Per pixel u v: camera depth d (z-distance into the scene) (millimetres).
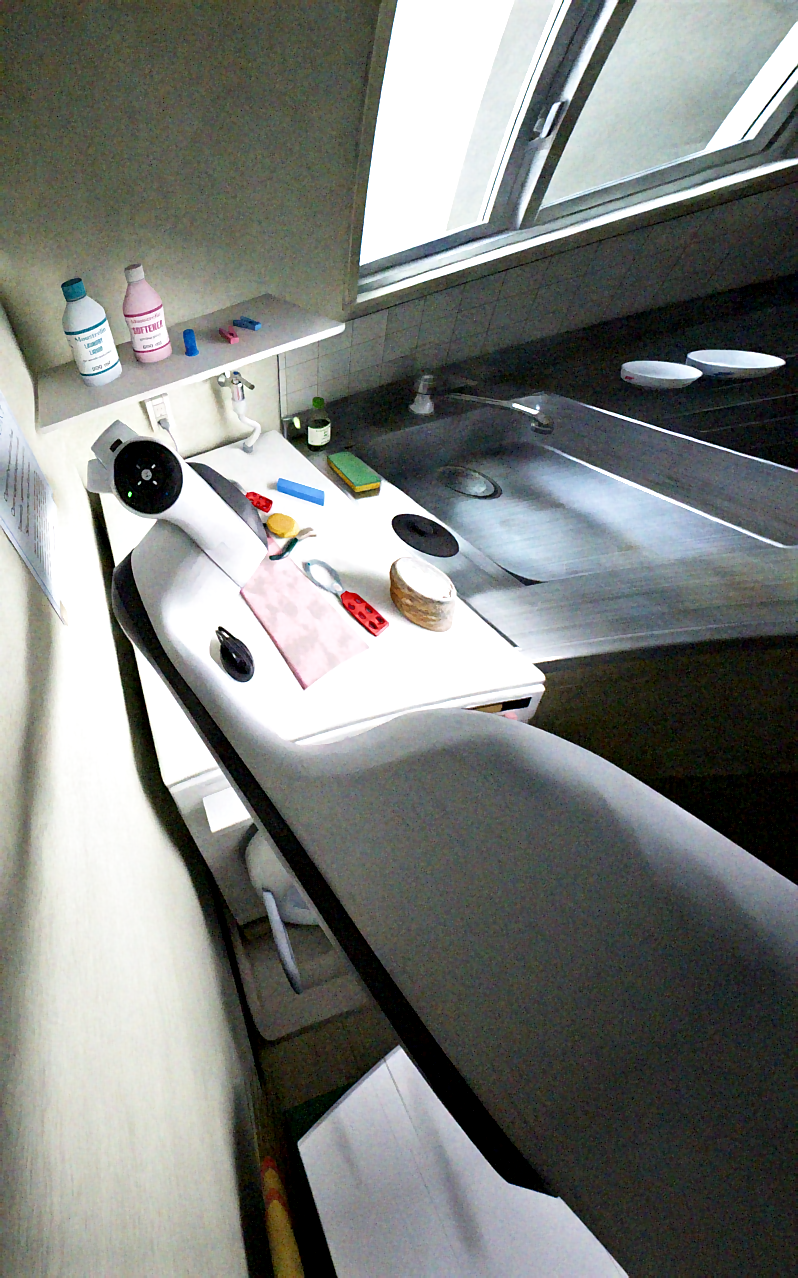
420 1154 471
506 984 147
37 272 771
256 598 704
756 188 972
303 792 196
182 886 677
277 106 708
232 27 642
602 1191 138
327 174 783
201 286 851
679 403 946
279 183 774
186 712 257
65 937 280
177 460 331
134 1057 343
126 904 405
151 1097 357
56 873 287
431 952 159
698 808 1007
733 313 1121
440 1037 159
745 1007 128
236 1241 475
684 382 945
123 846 442
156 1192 330
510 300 1013
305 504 837
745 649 653
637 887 140
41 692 341
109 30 614
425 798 168
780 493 825
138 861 480
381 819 174
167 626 301
